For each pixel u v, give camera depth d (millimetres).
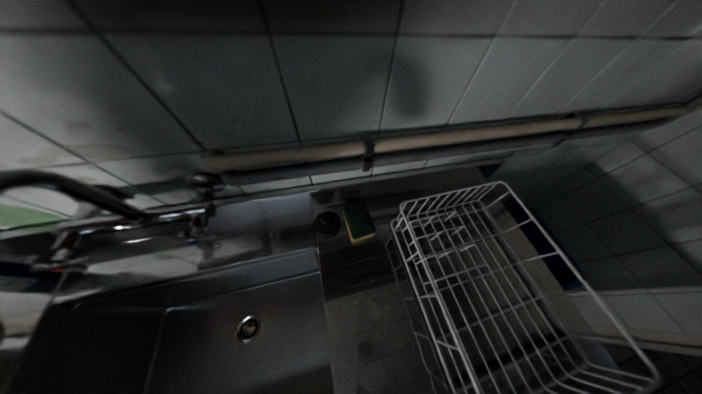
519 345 374
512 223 540
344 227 488
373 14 207
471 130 381
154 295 460
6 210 304
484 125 417
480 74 304
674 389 1056
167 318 560
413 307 406
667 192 636
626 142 703
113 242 411
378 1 199
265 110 269
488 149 439
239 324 567
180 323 557
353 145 330
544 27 265
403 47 243
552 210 976
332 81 257
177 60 200
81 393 375
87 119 225
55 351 353
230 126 276
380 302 403
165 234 434
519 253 493
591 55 326
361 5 198
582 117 440
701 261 597
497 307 421
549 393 351
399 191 539
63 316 370
